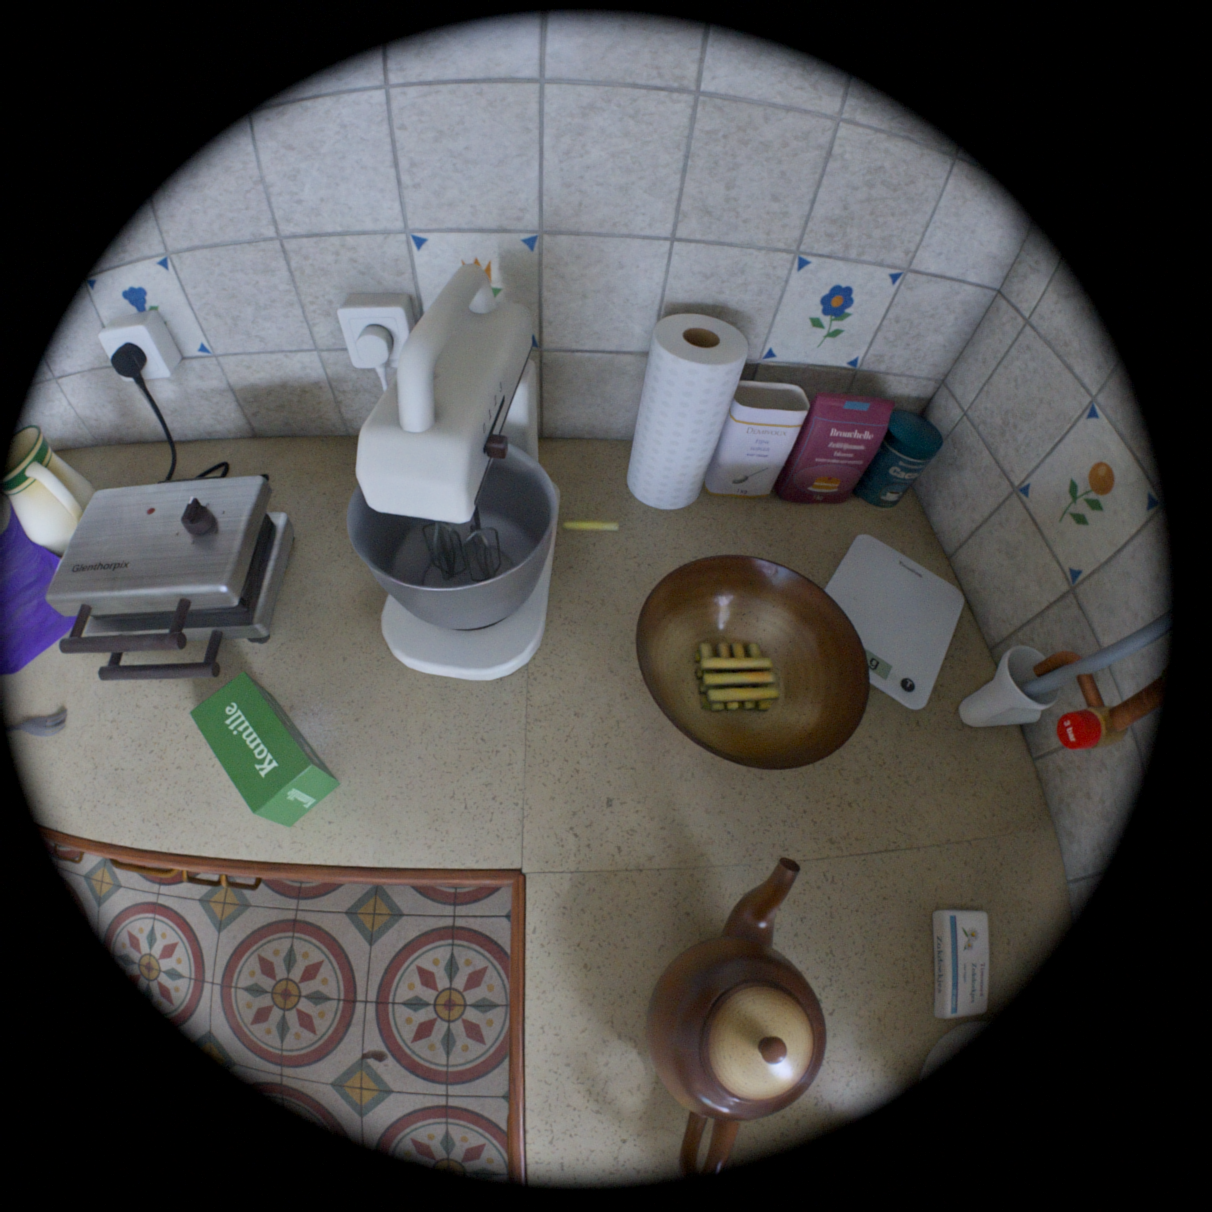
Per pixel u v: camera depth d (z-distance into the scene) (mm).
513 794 510
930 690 577
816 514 743
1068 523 507
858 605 637
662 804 513
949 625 629
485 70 402
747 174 488
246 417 732
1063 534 515
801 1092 302
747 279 588
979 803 524
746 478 716
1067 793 492
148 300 557
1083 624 488
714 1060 304
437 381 396
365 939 1156
